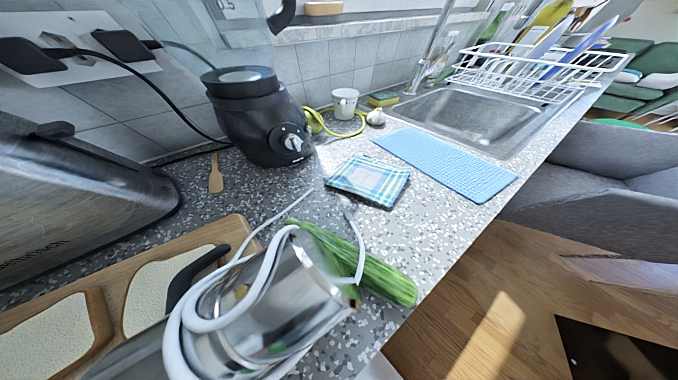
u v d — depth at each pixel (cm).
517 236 105.5
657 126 192.8
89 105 23.9
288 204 26.5
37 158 13.8
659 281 88.1
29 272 18.0
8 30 15.3
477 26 63.9
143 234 23.3
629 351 55.4
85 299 15.9
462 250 21.4
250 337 8.0
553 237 104.8
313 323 8.4
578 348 67.1
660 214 48.6
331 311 8.7
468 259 96.5
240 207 26.2
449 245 21.9
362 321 16.8
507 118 54.5
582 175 79.6
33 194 13.8
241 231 21.6
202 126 34.9
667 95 165.0
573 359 67.4
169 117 30.4
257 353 8.1
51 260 18.4
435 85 61.8
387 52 48.2
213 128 36.6
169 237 23.0
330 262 13.1
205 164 33.3
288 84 38.6
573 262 94.9
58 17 16.1
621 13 84.4
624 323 76.9
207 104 32.3
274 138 23.6
